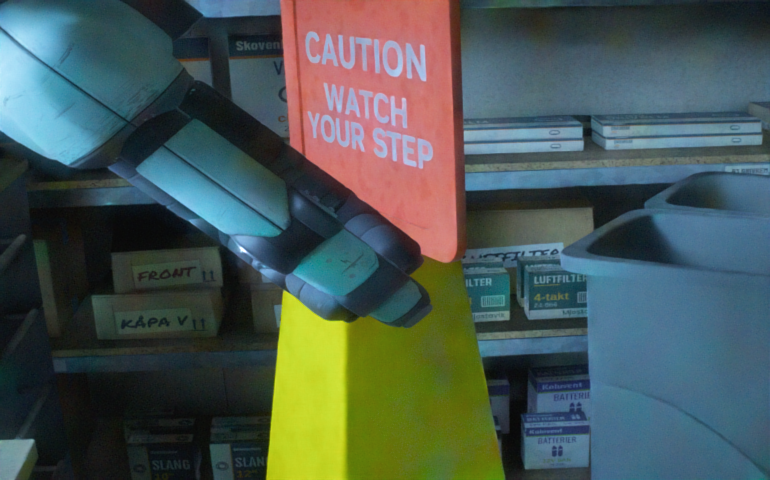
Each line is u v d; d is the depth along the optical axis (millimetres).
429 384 923
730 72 2443
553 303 2158
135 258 2094
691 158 2020
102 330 2120
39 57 387
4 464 1109
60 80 388
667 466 1426
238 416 2597
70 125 394
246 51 2274
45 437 1916
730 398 1348
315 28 941
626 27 2401
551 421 2283
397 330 903
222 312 2223
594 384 1449
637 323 1378
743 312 1307
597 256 1371
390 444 917
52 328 2139
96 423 2572
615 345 1403
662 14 2396
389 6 833
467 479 953
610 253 1498
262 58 2280
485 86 2427
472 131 2086
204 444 2453
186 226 2258
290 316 960
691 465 1409
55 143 403
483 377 943
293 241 418
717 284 1298
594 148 2118
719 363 1341
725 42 2421
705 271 1301
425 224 853
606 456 1468
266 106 2311
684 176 2027
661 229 1575
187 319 2113
